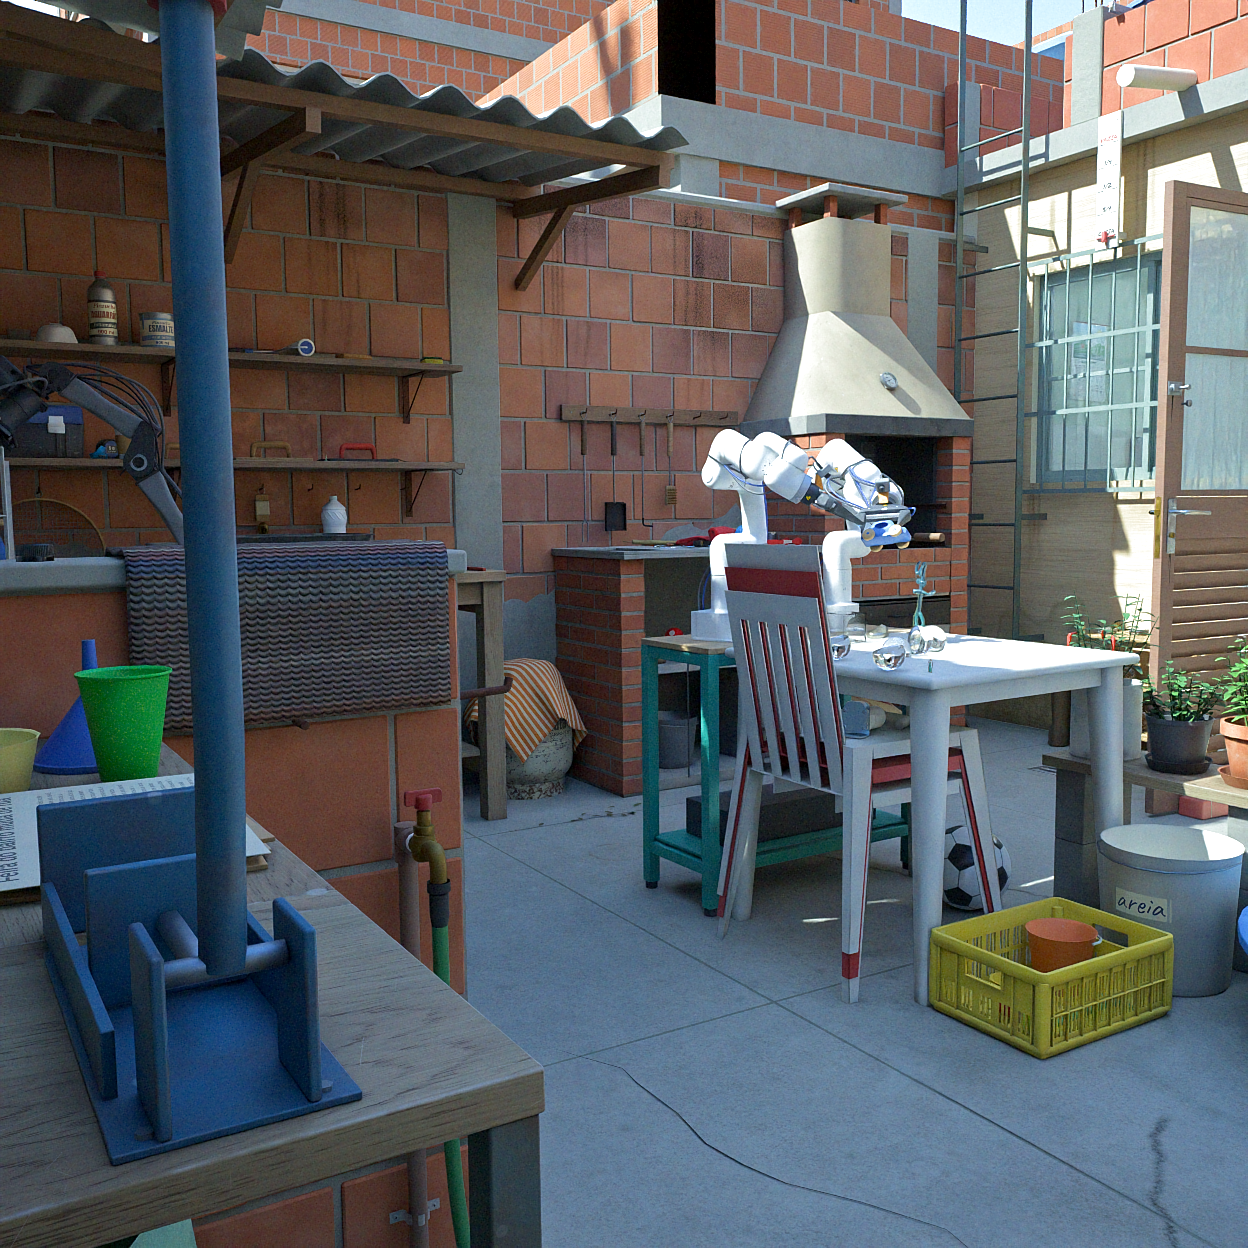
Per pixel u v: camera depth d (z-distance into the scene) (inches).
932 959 98.23
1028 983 90.10
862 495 129.41
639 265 190.44
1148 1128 79.69
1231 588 161.90
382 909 60.37
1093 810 119.85
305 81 126.93
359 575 57.25
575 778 184.65
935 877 99.04
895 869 137.01
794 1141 78.52
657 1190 73.06
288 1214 58.97
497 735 159.88
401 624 58.70
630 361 190.93
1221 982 101.24
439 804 61.56
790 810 129.27
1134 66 177.66
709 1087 85.99
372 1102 20.06
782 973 106.81
